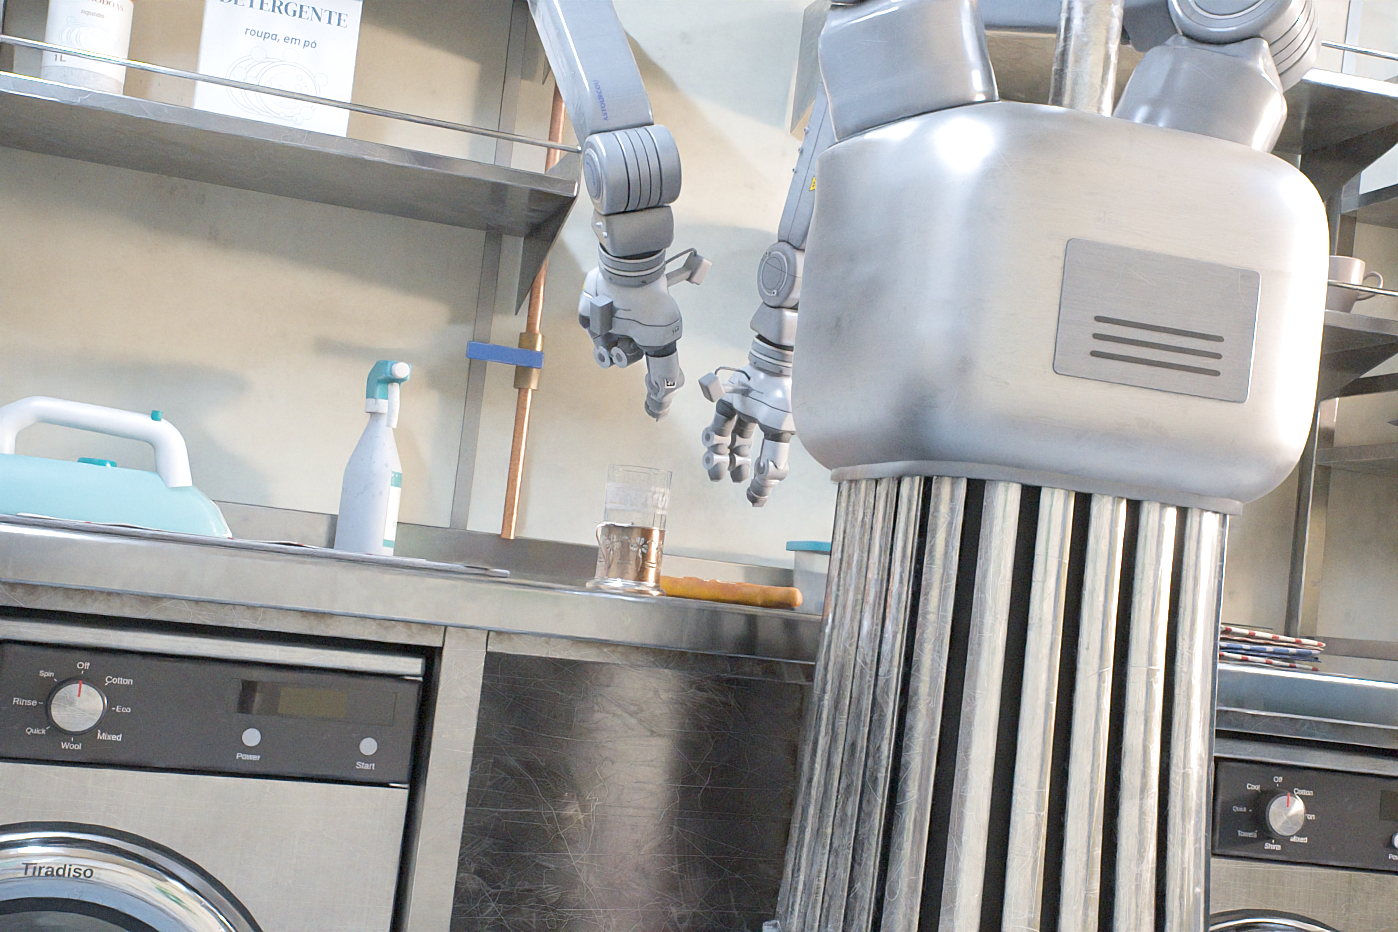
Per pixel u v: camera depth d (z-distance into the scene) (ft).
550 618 5.824
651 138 5.377
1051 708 4.721
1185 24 5.474
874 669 4.939
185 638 5.741
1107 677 4.777
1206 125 5.303
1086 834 4.723
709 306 8.260
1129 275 4.675
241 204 7.697
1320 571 8.966
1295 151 9.066
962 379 4.602
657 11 8.240
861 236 4.999
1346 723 6.635
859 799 4.912
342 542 7.409
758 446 8.305
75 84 6.919
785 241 6.520
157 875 5.570
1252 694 6.528
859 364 4.907
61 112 6.721
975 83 5.088
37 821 5.613
